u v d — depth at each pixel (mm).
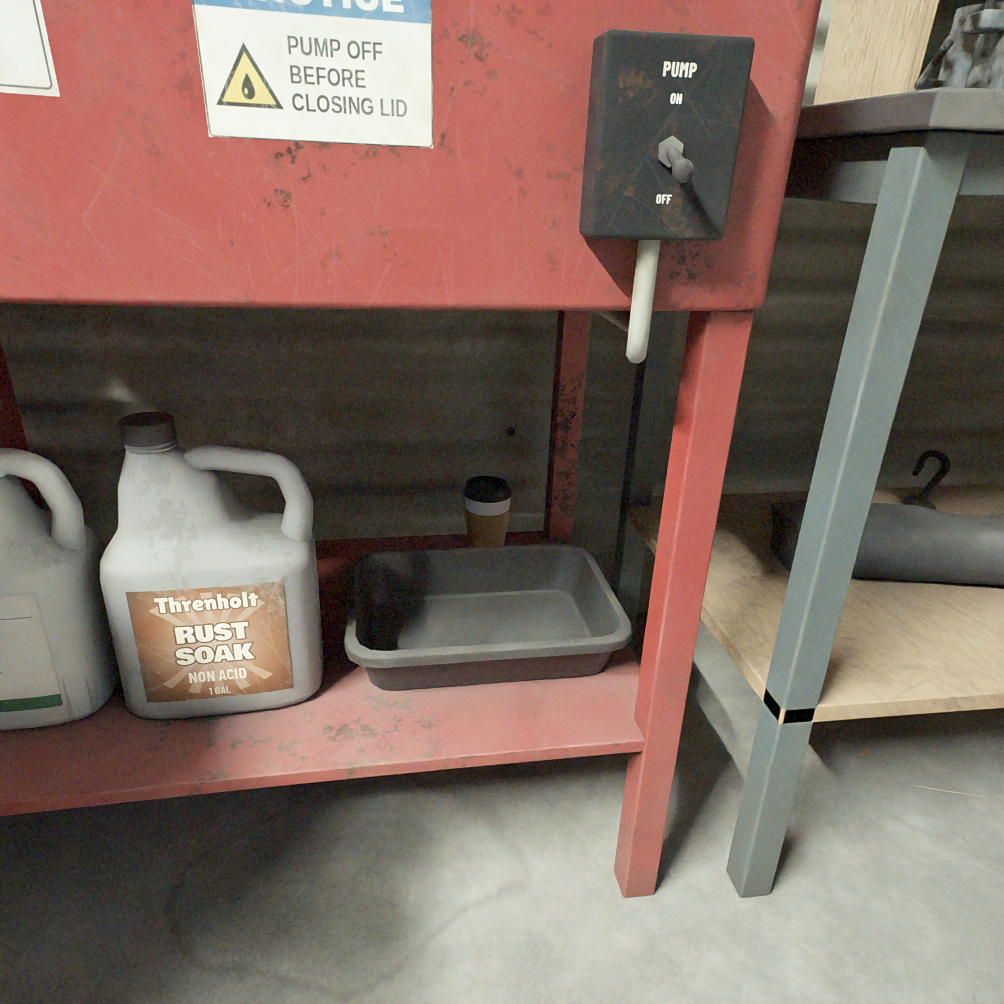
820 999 715
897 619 850
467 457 1145
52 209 441
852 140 588
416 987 709
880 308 549
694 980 725
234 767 663
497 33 439
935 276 1148
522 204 480
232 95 431
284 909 776
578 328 962
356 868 822
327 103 440
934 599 894
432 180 466
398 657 720
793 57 471
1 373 889
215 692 705
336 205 463
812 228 1084
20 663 666
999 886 838
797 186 663
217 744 688
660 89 436
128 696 705
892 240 535
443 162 463
